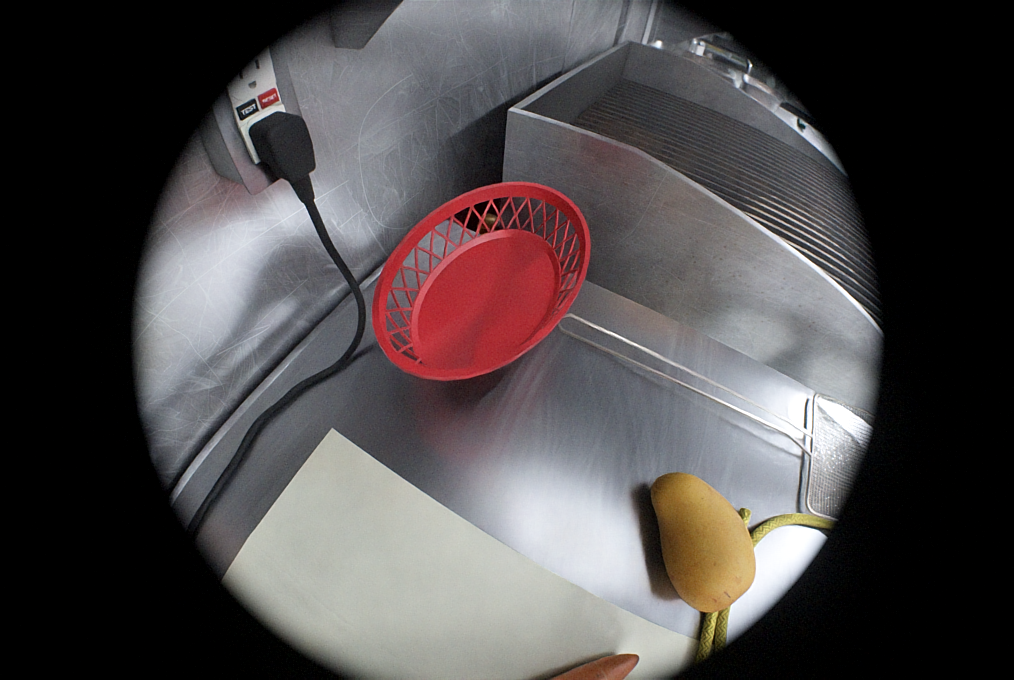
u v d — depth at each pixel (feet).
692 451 1.011
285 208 0.891
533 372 1.124
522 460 0.963
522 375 1.114
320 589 0.733
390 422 0.993
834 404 1.139
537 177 1.386
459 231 1.484
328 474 0.892
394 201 1.312
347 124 0.939
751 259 1.173
